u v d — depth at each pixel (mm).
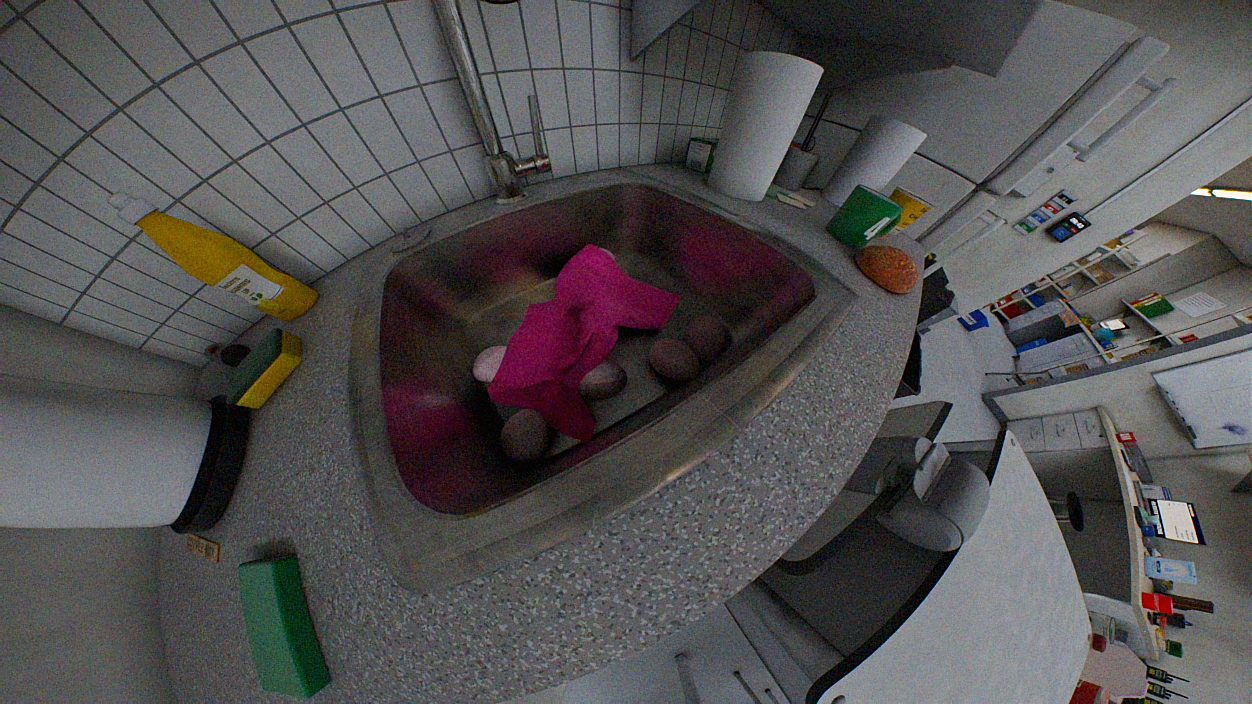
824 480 95
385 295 182
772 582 129
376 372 128
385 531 69
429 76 109
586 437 242
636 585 69
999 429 661
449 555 69
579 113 240
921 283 215
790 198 321
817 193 392
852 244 238
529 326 346
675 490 99
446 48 91
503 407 279
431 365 206
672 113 296
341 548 57
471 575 64
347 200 165
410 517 78
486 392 288
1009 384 859
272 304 126
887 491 107
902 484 103
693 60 201
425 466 116
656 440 112
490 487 140
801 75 112
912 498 88
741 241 250
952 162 170
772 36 166
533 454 208
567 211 307
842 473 95
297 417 99
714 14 126
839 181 322
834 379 132
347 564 52
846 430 111
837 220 237
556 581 69
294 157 88
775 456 106
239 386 77
